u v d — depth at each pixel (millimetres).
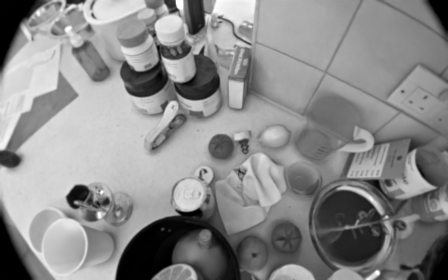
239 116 522
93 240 323
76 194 323
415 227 403
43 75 595
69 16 612
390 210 284
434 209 358
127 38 362
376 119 393
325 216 400
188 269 286
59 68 606
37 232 376
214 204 400
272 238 377
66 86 572
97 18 497
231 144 447
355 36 296
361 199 410
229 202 433
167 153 481
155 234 330
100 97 552
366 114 399
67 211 424
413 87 291
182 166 468
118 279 258
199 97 449
